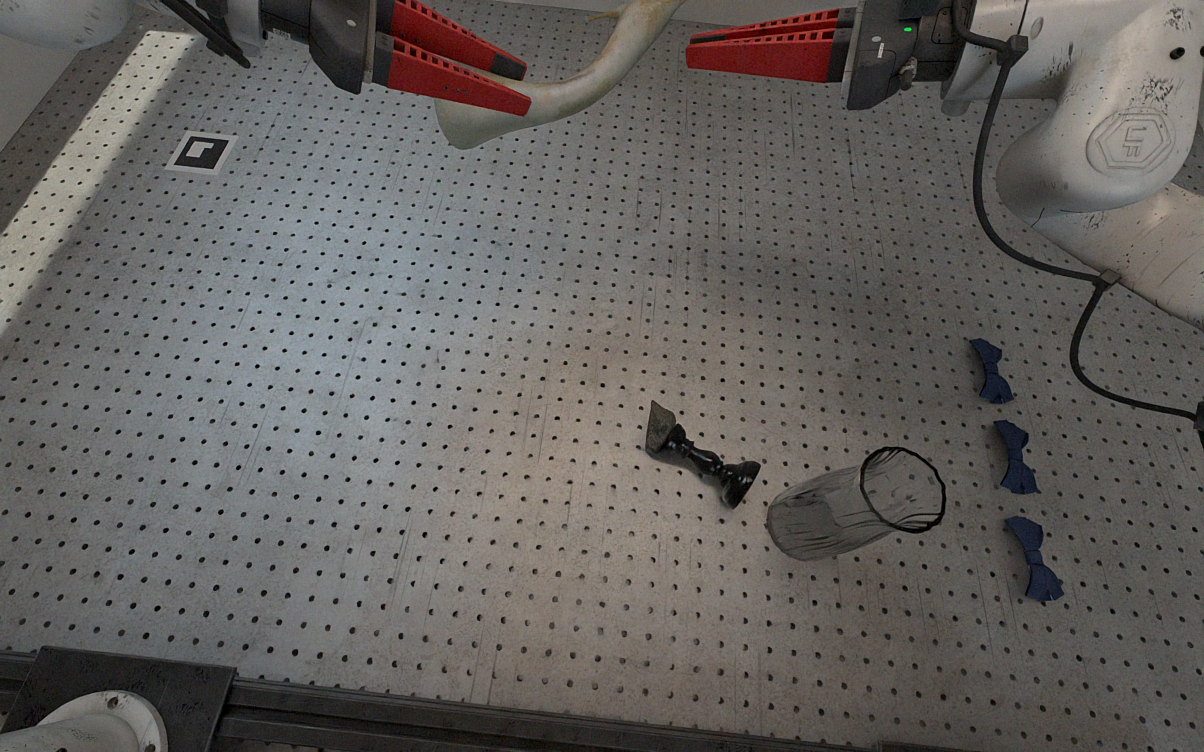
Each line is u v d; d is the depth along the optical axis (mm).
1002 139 845
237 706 465
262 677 510
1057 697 522
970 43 341
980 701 518
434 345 655
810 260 732
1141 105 308
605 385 642
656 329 677
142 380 621
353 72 368
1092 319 709
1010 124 861
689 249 737
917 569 567
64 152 759
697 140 818
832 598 552
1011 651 538
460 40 436
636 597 545
